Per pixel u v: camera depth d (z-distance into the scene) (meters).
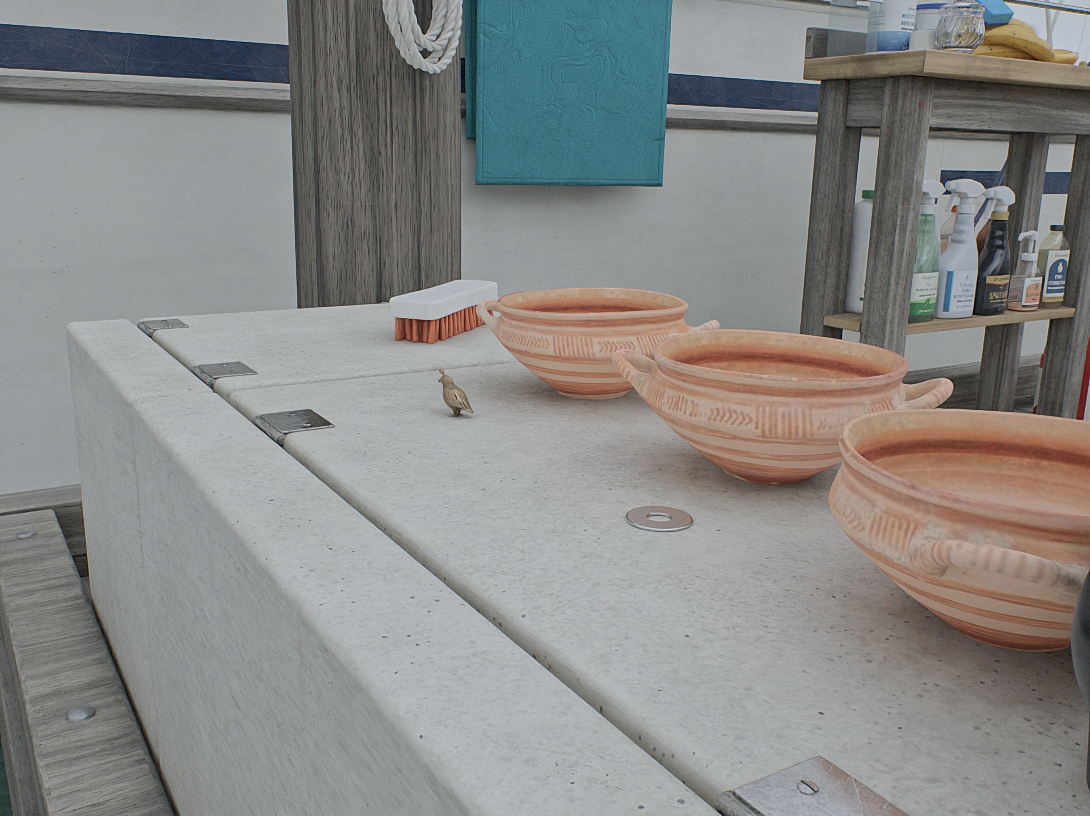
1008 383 2.515
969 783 0.342
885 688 0.402
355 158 1.388
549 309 0.928
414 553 0.544
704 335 0.714
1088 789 0.340
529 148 2.131
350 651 0.424
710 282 2.574
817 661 0.422
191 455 0.677
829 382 0.579
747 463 0.621
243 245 1.946
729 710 0.383
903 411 0.511
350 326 1.169
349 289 1.433
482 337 1.121
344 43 1.355
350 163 1.391
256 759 0.577
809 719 0.378
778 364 0.731
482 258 2.221
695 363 0.718
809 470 0.627
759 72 2.509
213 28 1.834
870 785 0.339
